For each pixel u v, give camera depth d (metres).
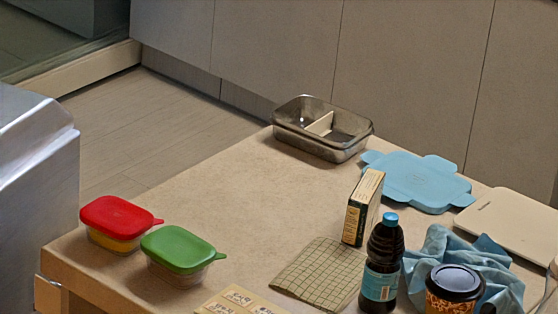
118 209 2.055
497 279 1.991
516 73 3.524
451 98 3.687
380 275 1.920
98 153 3.988
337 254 2.085
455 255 2.051
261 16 4.019
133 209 2.055
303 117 2.474
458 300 1.834
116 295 1.954
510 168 3.645
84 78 4.323
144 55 4.501
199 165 2.297
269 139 2.402
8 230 2.192
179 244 1.986
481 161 3.699
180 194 2.208
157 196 2.195
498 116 3.609
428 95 3.733
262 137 2.406
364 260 2.080
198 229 2.121
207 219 2.149
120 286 1.966
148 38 4.363
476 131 3.673
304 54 3.966
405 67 3.749
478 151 3.693
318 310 1.962
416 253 2.037
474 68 3.603
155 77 4.465
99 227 2.009
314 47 3.932
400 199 2.234
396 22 3.712
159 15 4.293
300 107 2.466
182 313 1.923
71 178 2.341
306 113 2.473
